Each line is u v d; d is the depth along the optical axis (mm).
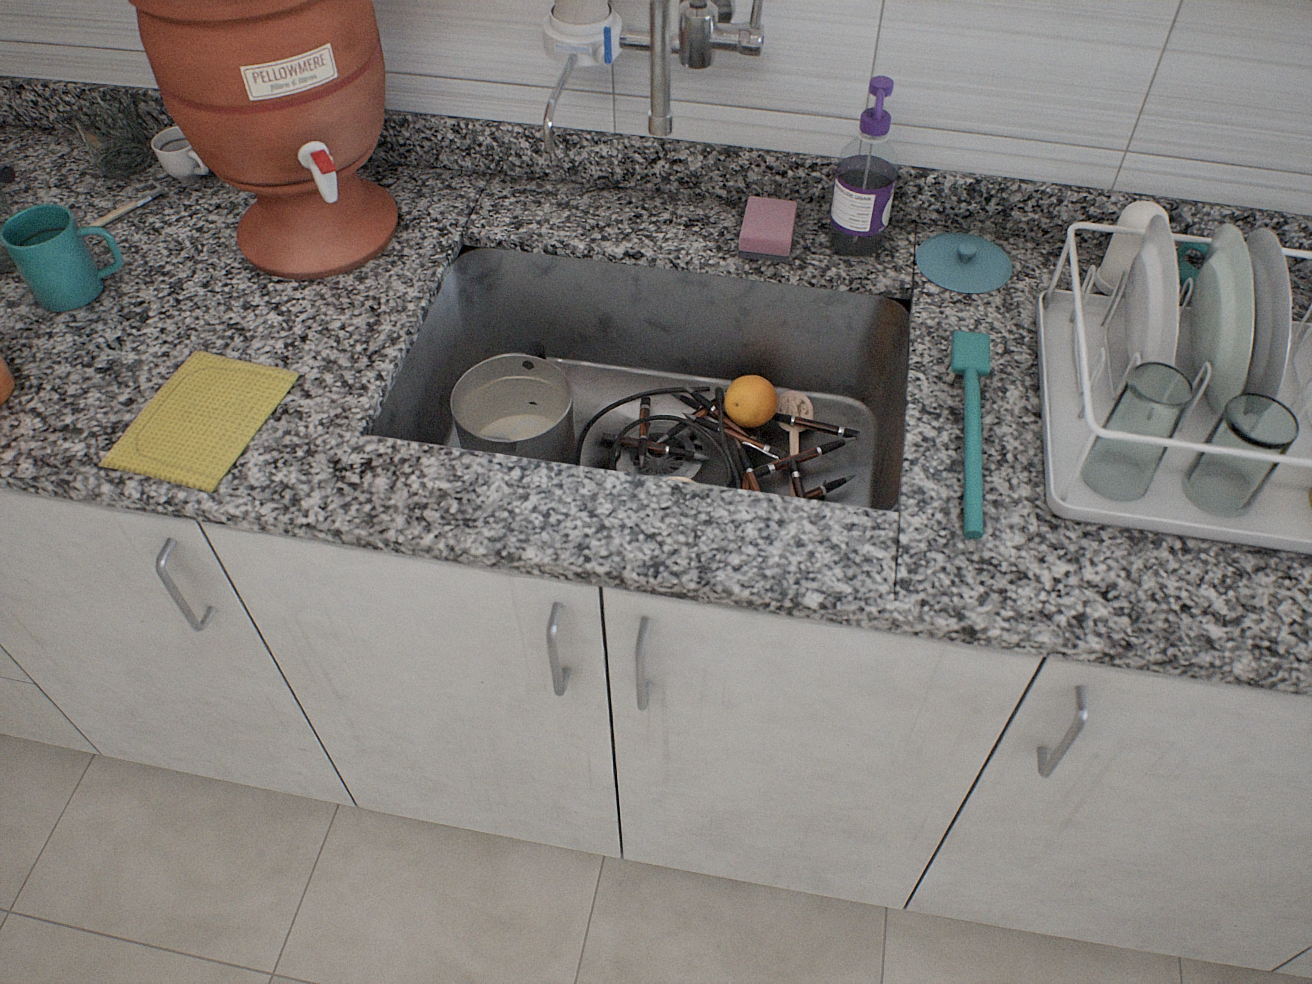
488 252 1298
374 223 1251
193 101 1032
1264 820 1130
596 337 1368
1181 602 945
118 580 1194
